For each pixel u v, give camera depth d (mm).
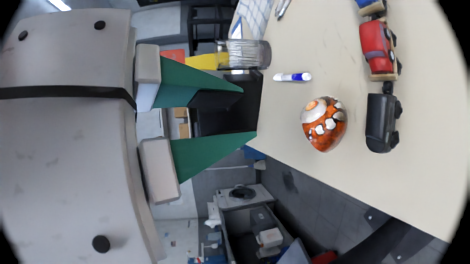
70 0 735
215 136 75
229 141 80
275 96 408
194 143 68
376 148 111
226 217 2116
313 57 234
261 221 1742
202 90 82
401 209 93
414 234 306
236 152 2685
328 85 213
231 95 95
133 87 64
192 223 2520
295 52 283
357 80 156
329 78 208
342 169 199
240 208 2021
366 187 151
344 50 164
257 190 2533
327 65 205
